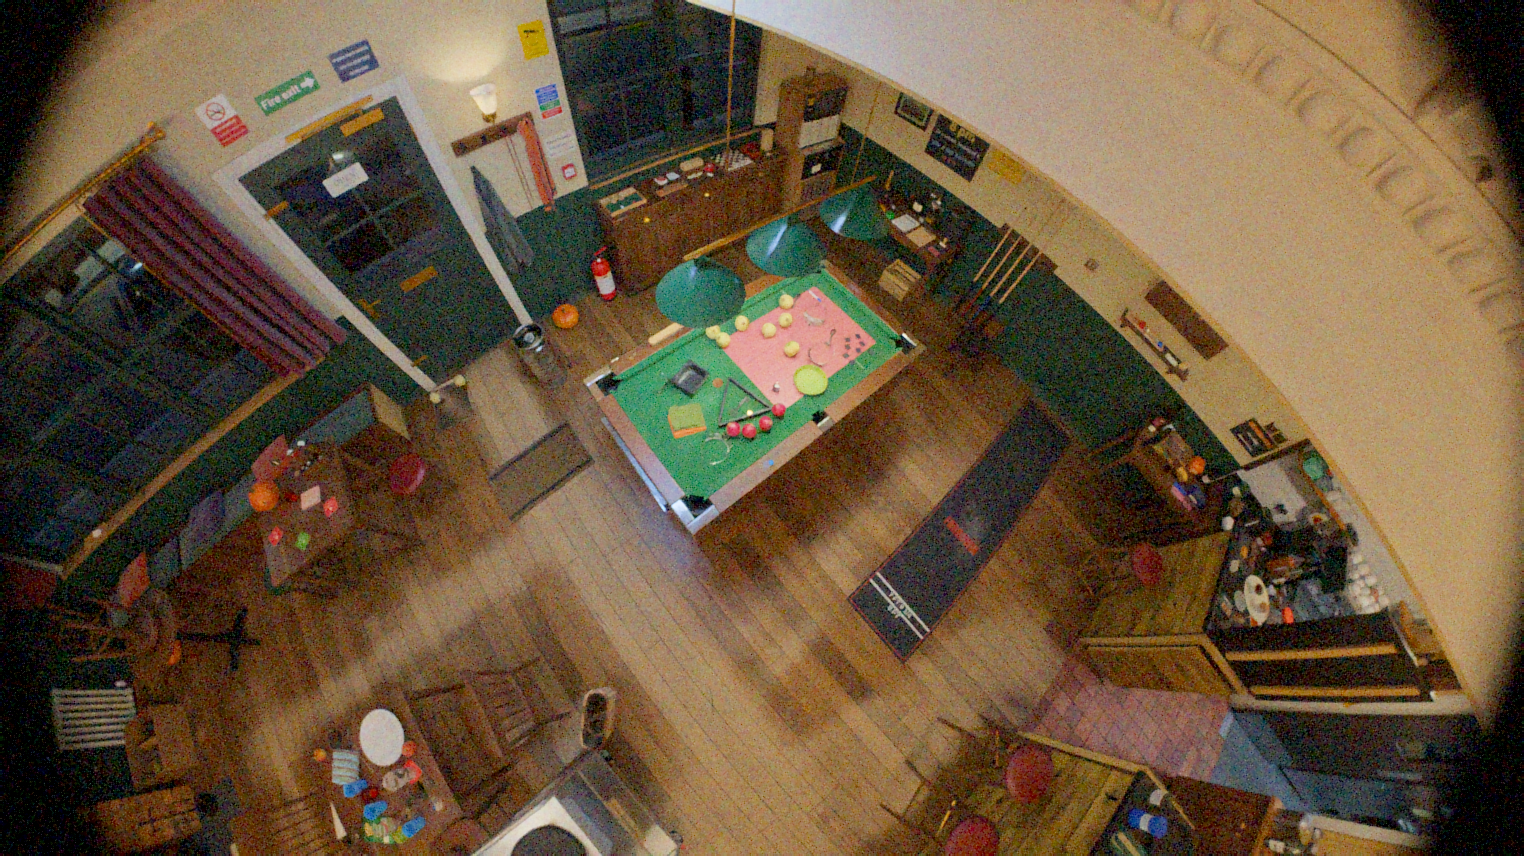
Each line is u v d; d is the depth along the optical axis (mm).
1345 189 239
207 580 1809
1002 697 2349
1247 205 347
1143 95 379
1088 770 1562
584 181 2651
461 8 1359
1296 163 272
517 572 2452
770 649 2417
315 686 1870
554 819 1269
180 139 849
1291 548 1850
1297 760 1747
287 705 1763
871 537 2800
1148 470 2429
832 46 694
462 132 1838
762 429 2194
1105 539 2927
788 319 2488
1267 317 387
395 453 2627
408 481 2195
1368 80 161
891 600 2610
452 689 1882
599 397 2181
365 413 2299
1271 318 383
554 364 2878
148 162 736
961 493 3004
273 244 1448
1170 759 2111
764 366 2415
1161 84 353
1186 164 385
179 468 1571
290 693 1804
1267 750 1992
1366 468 325
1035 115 511
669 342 2385
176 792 1167
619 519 2693
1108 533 2954
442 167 1891
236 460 1924
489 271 2649
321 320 1812
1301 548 1781
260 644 1888
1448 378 206
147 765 1149
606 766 1850
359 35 1147
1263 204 330
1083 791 1476
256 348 1621
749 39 2648
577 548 2574
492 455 2787
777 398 2327
